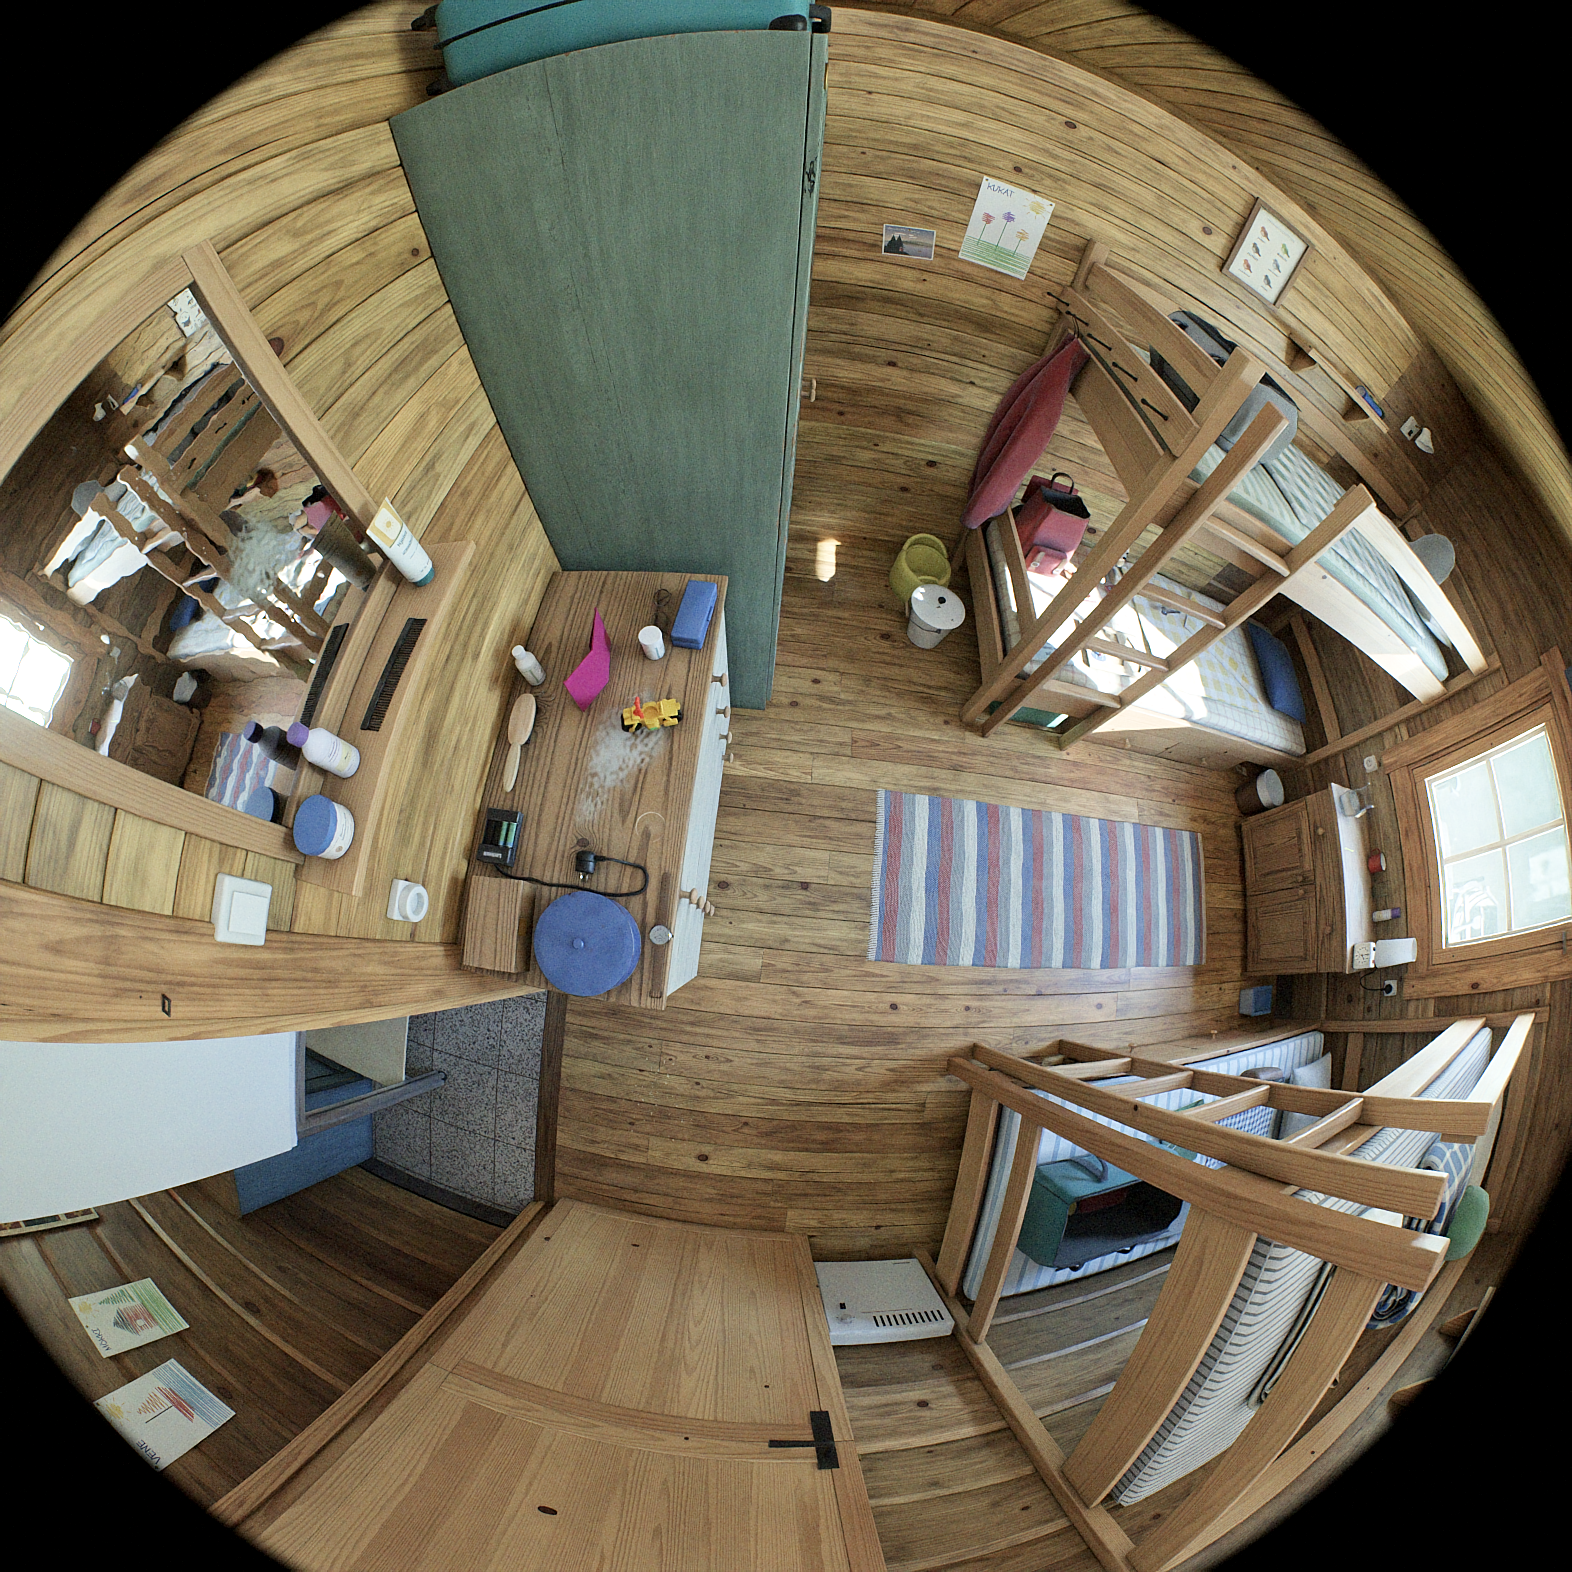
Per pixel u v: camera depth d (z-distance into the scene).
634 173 0.283
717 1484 0.322
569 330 0.546
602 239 0.388
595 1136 1.505
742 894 1.746
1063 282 0.737
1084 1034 1.593
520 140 0.192
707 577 1.130
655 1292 0.973
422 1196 1.319
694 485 0.907
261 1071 0.681
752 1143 1.511
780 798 1.838
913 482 1.724
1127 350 0.619
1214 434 0.507
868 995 1.654
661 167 0.277
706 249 0.416
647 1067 1.581
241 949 0.369
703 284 0.477
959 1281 1.087
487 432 0.707
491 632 0.924
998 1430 0.449
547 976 0.815
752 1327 0.860
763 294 0.491
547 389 0.663
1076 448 1.337
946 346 1.103
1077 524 1.381
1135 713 1.589
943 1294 1.055
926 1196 1.440
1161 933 1.688
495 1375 0.503
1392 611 0.597
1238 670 1.586
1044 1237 0.868
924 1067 1.581
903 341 1.123
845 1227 1.412
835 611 2.061
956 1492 0.281
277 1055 0.742
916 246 0.776
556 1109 1.527
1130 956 1.667
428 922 0.810
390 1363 0.428
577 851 0.955
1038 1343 0.748
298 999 0.458
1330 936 1.105
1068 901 1.732
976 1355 0.730
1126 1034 1.584
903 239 0.762
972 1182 1.184
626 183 0.298
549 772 0.998
